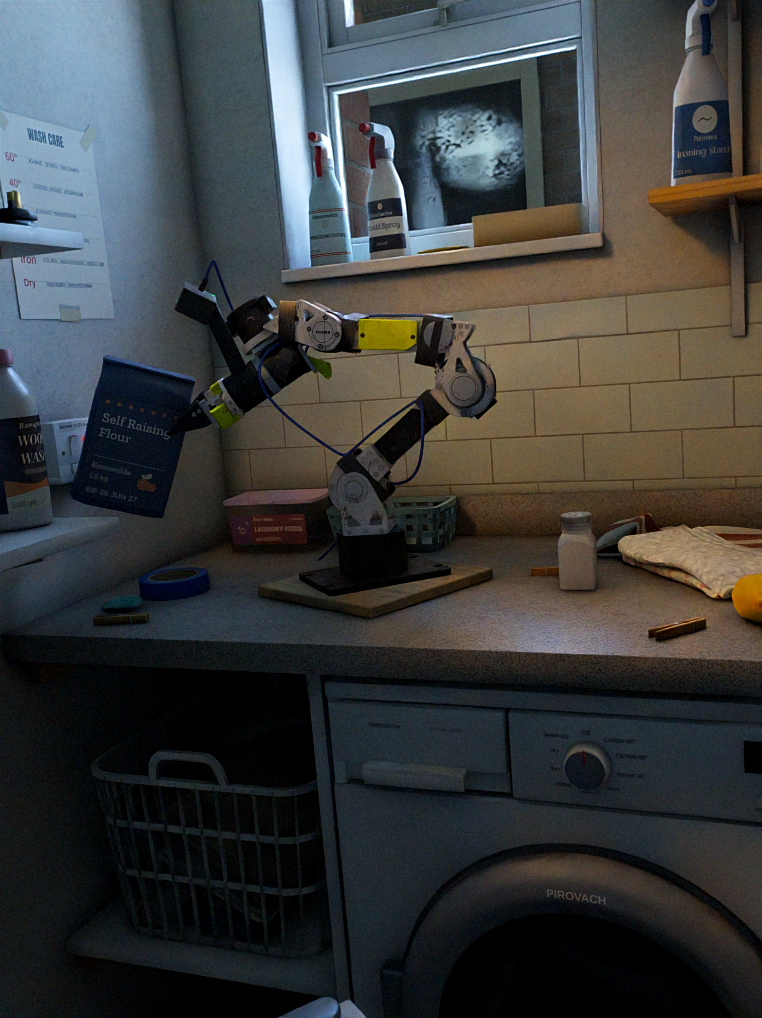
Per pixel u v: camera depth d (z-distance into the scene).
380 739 1.176
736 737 1.026
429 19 1.745
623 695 1.067
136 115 1.629
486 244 1.619
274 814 1.289
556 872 1.088
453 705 1.147
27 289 1.382
